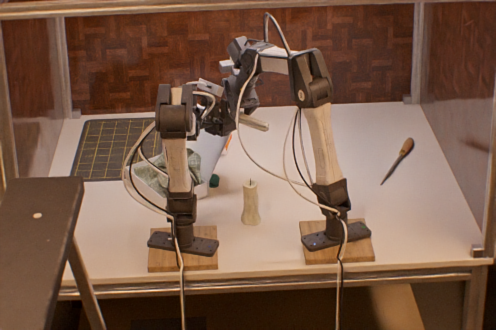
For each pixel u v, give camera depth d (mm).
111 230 2805
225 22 3394
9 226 1595
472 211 2831
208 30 3402
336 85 3506
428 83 3358
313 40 3435
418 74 3472
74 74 3442
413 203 2896
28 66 2827
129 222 2842
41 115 3018
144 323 3295
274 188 2998
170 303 3697
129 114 3501
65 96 3449
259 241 2734
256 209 2799
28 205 1655
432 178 3028
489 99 2612
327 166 2623
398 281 2653
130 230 2802
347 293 3724
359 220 2783
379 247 2690
